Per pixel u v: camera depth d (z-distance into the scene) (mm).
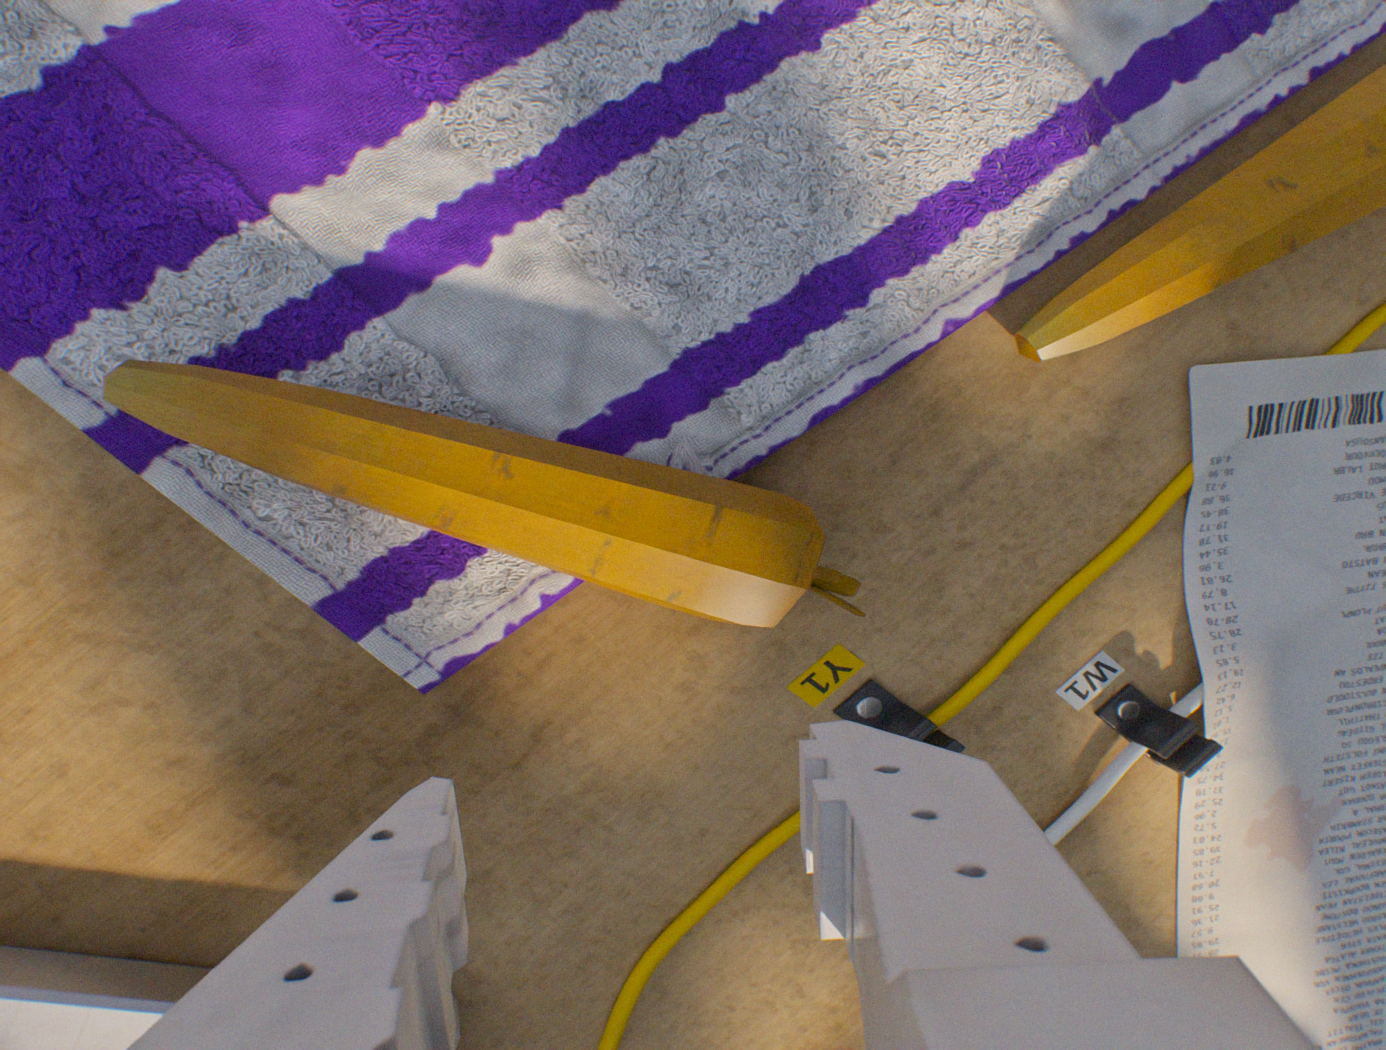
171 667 191
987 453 226
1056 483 231
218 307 179
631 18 188
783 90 197
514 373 194
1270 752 259
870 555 223
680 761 220
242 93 175
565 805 215
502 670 207
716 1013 233
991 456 226
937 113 206
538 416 196
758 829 228
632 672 214
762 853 224
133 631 188
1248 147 229
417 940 77
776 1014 237
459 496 169
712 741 221
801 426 210
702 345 202
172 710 193
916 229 209
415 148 183
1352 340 240
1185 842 257
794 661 223
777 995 236
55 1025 181
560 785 214
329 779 202
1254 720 256
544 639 208
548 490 173
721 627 217
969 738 237
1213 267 208
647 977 223
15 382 177
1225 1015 50
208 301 179
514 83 185
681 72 192
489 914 215
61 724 188
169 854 197
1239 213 206
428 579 196
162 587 188
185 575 189
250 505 186
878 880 78
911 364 218
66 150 170
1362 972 280
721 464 207
